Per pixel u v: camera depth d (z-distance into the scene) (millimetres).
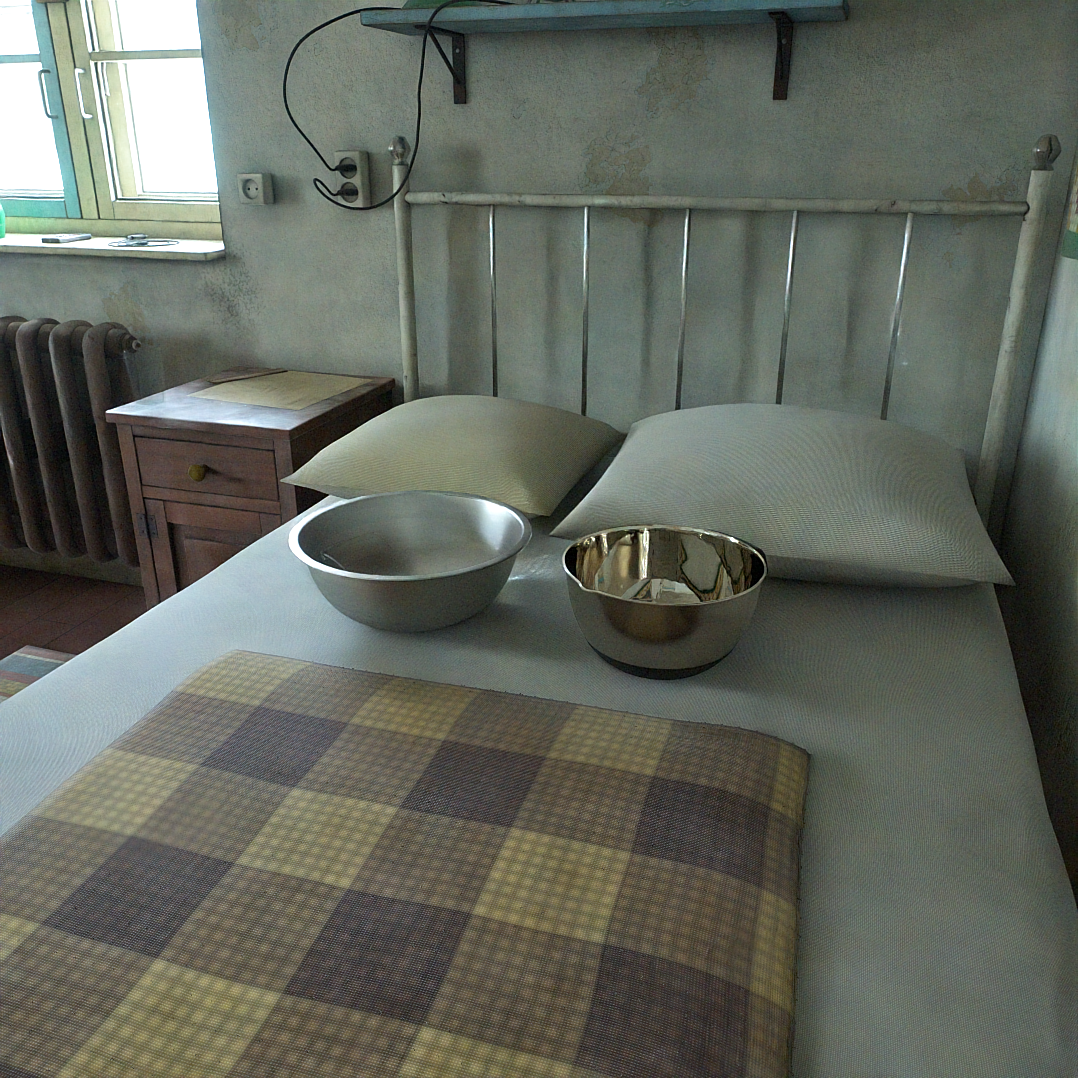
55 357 2190
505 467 1486
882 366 1814
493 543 1312
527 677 1112
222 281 2188
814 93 1688
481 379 2076
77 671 1126
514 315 2002
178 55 2242
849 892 794
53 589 2579
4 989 678
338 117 1968
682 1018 654
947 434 1822
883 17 1617
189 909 750
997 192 1657
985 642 1195
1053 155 1555
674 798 870
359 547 1324
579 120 1825
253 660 1103
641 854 806
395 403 2162
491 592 1177
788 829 840
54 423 2335
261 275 2152
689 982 682
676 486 1324
